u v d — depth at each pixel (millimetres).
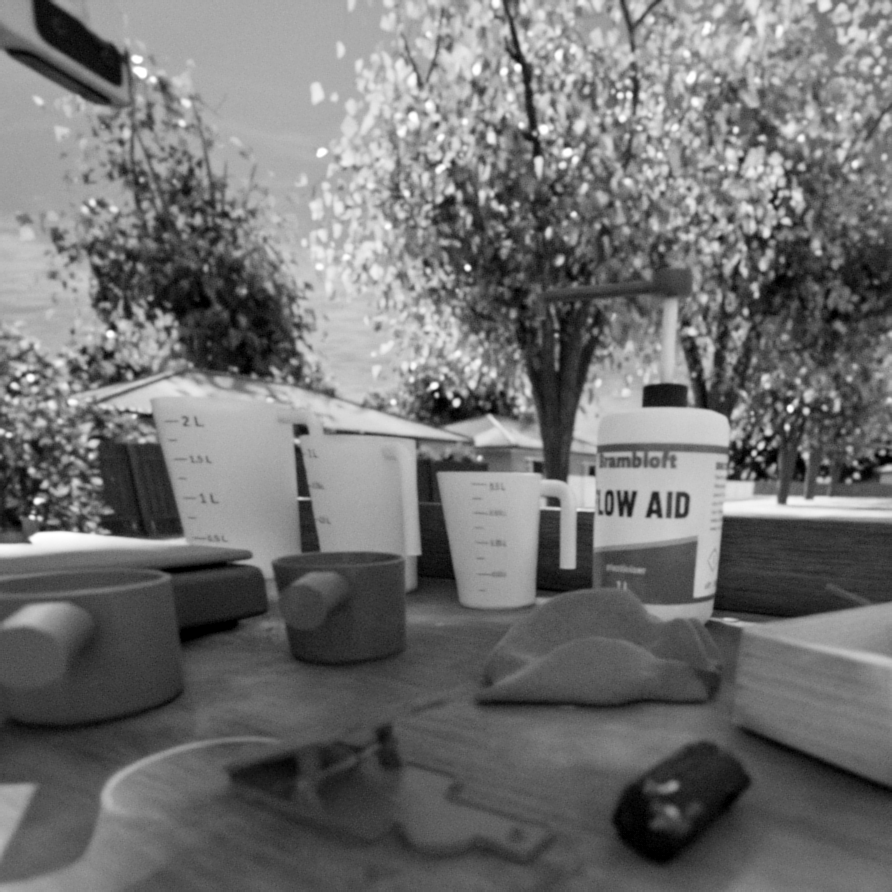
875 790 241
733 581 568
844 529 509
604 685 317
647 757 267
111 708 294
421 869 188
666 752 272
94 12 307
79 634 240
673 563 464
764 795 236
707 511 461
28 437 4036
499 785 240
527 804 226
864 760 242
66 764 252
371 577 377
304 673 374
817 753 259
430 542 735
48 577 323
